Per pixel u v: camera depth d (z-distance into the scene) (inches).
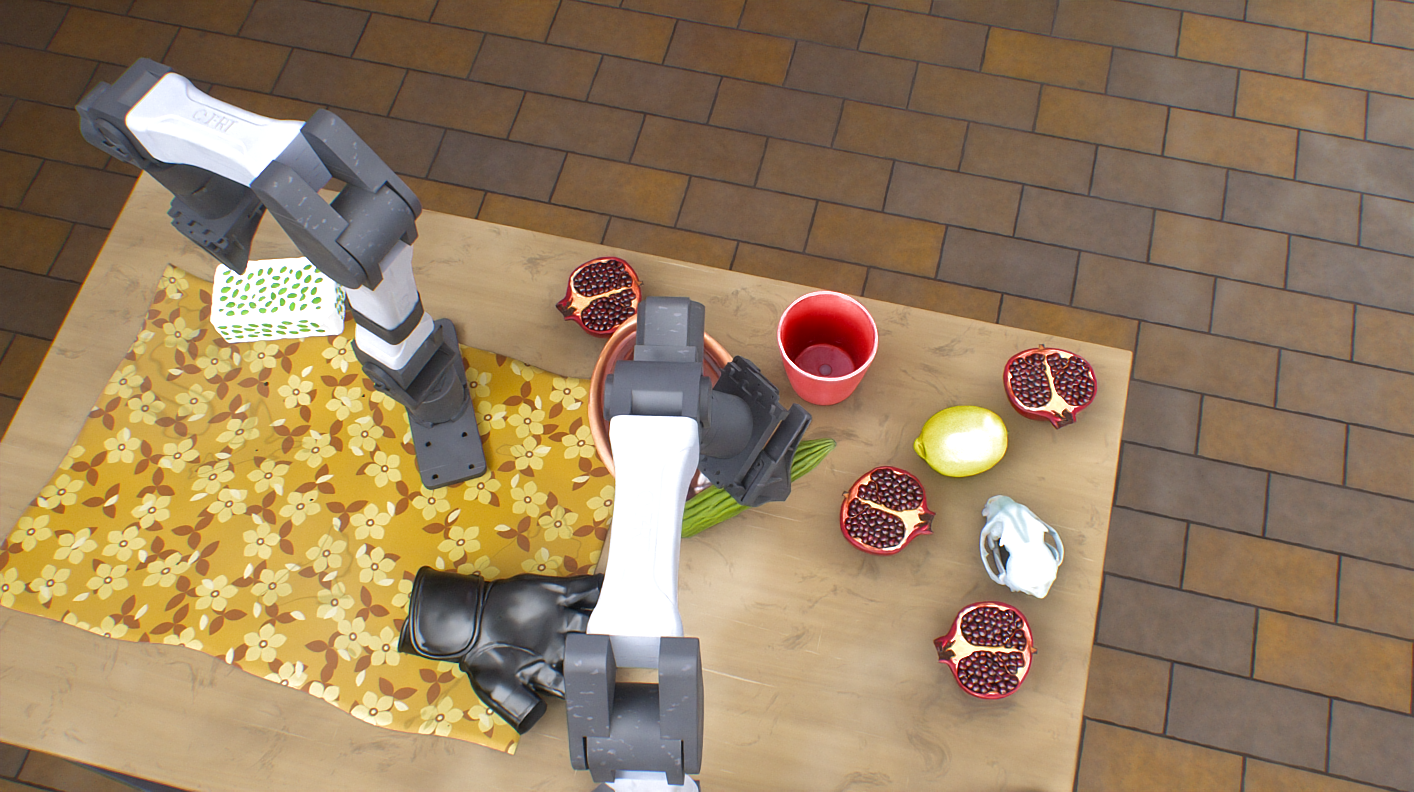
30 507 57.44
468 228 63.11
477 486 57.45
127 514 57.24
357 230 44.33
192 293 61.84
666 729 36.46
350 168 43.90
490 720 53.12
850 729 52.72
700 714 37.44
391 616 55.06
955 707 53.01
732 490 46.48
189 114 45.31
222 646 54.64
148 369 60.19
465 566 55.91
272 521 56.96
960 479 57.15
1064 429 58.04
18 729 53.42
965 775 51.88
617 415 39.87
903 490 55.00
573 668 35.52
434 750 52.72
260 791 52.18
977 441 54.98
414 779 52.26
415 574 55.81
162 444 58.61
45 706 53.80
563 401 59.06
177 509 57.29
